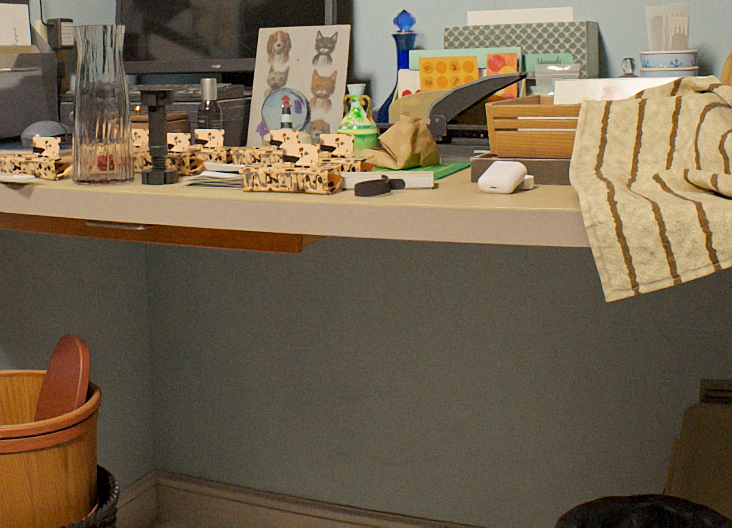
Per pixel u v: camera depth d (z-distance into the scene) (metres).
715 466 1.378
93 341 1.861
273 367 1.887
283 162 1.191
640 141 1.077
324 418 1.835
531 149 1.175
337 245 1.827
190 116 1.589
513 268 1.671
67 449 1.326
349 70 1.820
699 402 1.512
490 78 1.446
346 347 1.816
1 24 1.662
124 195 1.202
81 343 1.431
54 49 1.765
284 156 1.192
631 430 1.566
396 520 1.751
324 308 1.838
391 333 1.775
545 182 1.129
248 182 1.162
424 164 1.310
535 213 0.969
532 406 1.649
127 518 1.899
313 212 1.084
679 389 1.531
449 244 1.726
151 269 2.021
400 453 1.762
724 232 0.871
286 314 1.875
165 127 1.269
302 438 1.856
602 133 1.097
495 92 1.468
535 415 1.646
